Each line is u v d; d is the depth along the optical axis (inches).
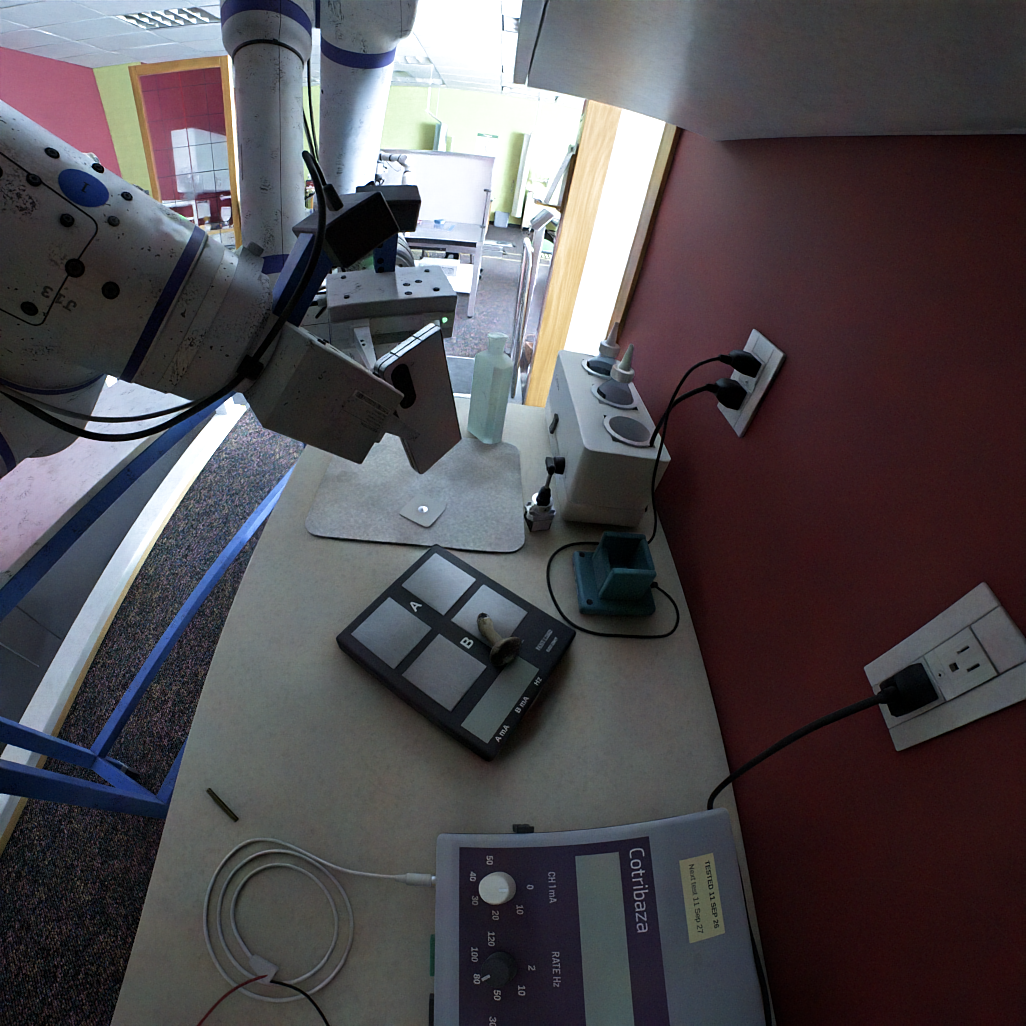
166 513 55.74
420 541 20.60
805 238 11.77
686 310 22.12
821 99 7.11
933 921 5.03
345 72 16.14
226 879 8.96
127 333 5.24
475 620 16.85
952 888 4.95
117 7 72.57
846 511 10.95
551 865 9.30
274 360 8.33
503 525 22.25
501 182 306.86
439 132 256.63
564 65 10.93
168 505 56.16
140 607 45.37
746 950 6.80
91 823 26.08
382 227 8.19
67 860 22.86
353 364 8.75
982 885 4.43
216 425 71.01
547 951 7.58
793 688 12.30
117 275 4.54
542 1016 6.36
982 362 6.09
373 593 18.25
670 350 24.38
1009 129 4.20
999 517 5.85
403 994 7.80
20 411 5.50
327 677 15.12
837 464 11.40
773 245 13.73
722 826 9.39
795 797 10.72
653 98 12.60
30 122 2.91
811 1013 6.67
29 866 21.05
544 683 15.55
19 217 3.05
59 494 16.13
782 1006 7.62
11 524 13.97
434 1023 6.68
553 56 10.14
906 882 5.99
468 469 24.93
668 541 23.72
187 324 6.02
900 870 6.26
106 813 27.36
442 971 7.65
